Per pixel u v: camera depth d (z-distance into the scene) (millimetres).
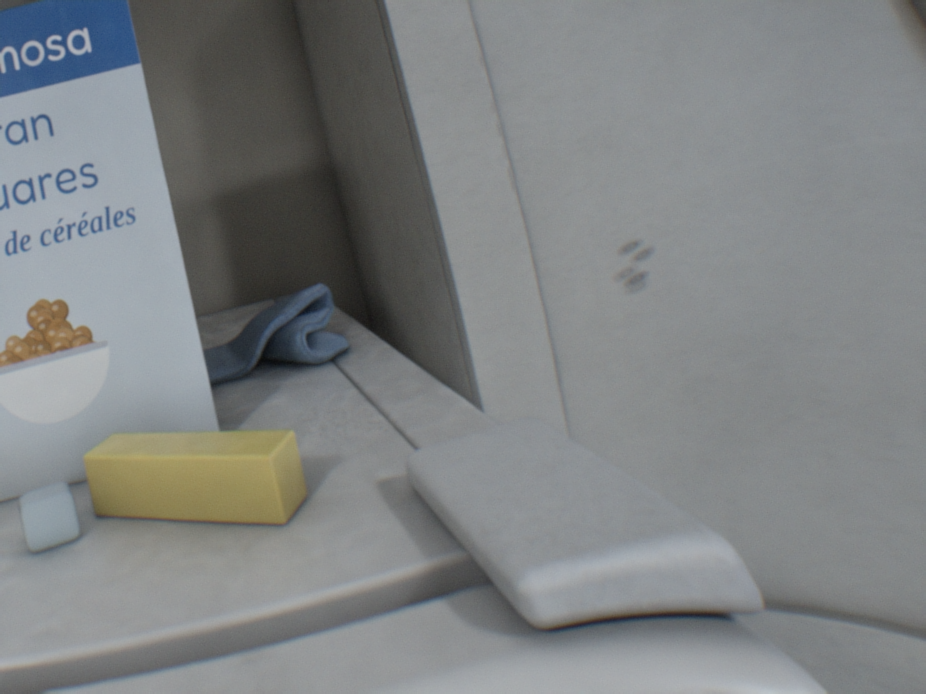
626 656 221
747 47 631
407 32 637
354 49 749
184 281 487
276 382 575
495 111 627
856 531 591
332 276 939
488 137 625
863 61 626
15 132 496
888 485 593
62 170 494
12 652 294
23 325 482
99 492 412
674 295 612
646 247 617
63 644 293
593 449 602
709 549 228
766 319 606
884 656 577
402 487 357
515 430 339
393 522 326
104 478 410
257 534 350
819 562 589
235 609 291
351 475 386
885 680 576
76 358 480
